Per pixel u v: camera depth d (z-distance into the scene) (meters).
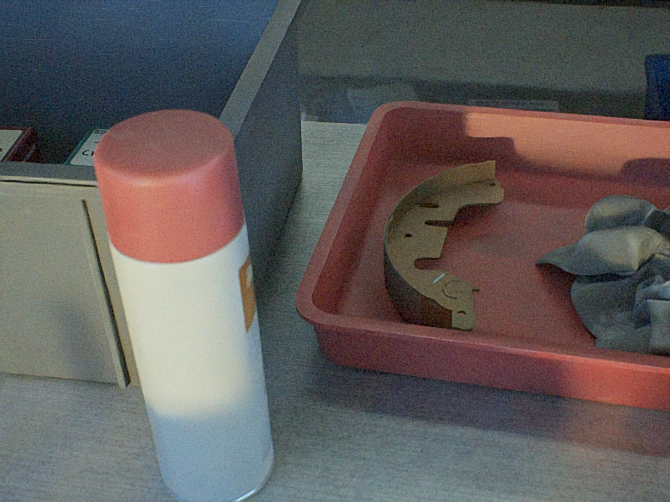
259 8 0.763
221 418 0.525
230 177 0.459
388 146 0.825
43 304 0.610
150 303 0.477
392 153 0.833
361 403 0.625
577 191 0.793
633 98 2.427
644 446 0.588
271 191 0.717
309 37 3.277
